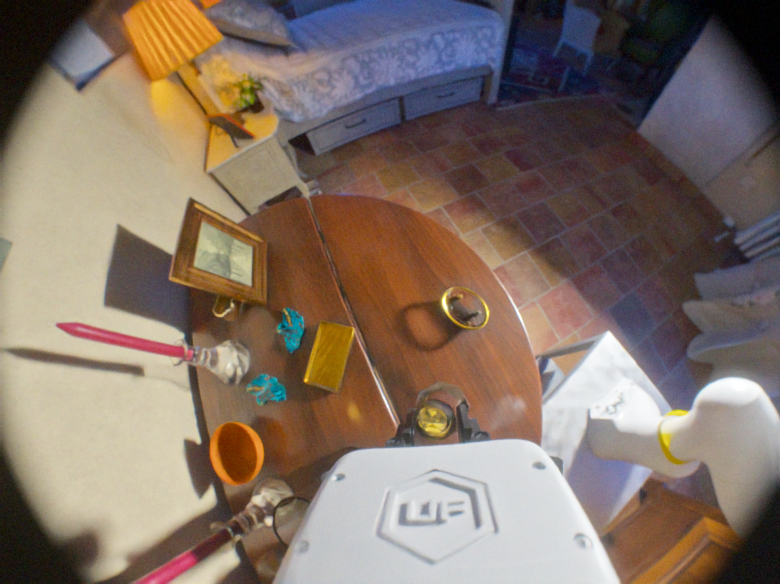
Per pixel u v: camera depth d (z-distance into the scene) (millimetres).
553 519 51
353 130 1659
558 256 1228
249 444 401
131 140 492
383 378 431
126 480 239
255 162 986
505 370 410
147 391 358
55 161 259
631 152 1469
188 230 366
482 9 1162
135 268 433
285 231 581
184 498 315
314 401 429
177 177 699
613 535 610
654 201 1286
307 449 398
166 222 589
